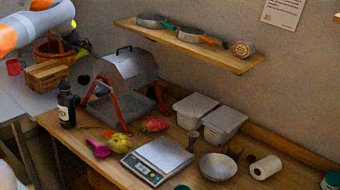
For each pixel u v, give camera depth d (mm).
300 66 1087
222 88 1382
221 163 1160
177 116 1346
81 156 1144
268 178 1129
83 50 1276
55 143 1424
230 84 1343
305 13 981
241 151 1156
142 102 1509
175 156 1131
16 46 838
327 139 1132
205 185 1067
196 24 1316
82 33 1915
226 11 1189
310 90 1100
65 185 1676
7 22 815
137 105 1479
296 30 1034
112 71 1187
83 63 1823
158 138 1215
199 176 1106
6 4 1566
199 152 1230
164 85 1594
